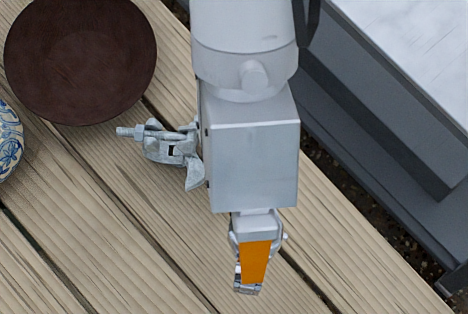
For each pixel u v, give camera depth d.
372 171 1.749
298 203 1.153
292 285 1.126
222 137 0.667
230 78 0.665
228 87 0.670
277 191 0.699
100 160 1.162
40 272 1.123
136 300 1.117
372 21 1.292
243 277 0.753
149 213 1.145
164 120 1.182
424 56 1.280
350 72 1.692
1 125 1.096
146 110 1.180
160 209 1.147
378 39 1.285
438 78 1.272
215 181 0.687
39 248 1.672
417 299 1.125
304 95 1.785
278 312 1.117
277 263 1.133
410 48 1.282
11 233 1.135
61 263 1.127
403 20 1.293
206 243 1.137
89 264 1.127
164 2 2.067
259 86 0.652
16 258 1.127
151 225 1.142
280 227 0.780
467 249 1.714
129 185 1.154
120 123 1.175
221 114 0.674
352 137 1.765
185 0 1.846
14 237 1.134
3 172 1.097
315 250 1.138
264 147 0.676
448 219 1.728
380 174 1.748
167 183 1.156
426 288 1.129
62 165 1.159
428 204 1.735
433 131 1.666
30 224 1.138
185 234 1.140
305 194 1.156
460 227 1.725
